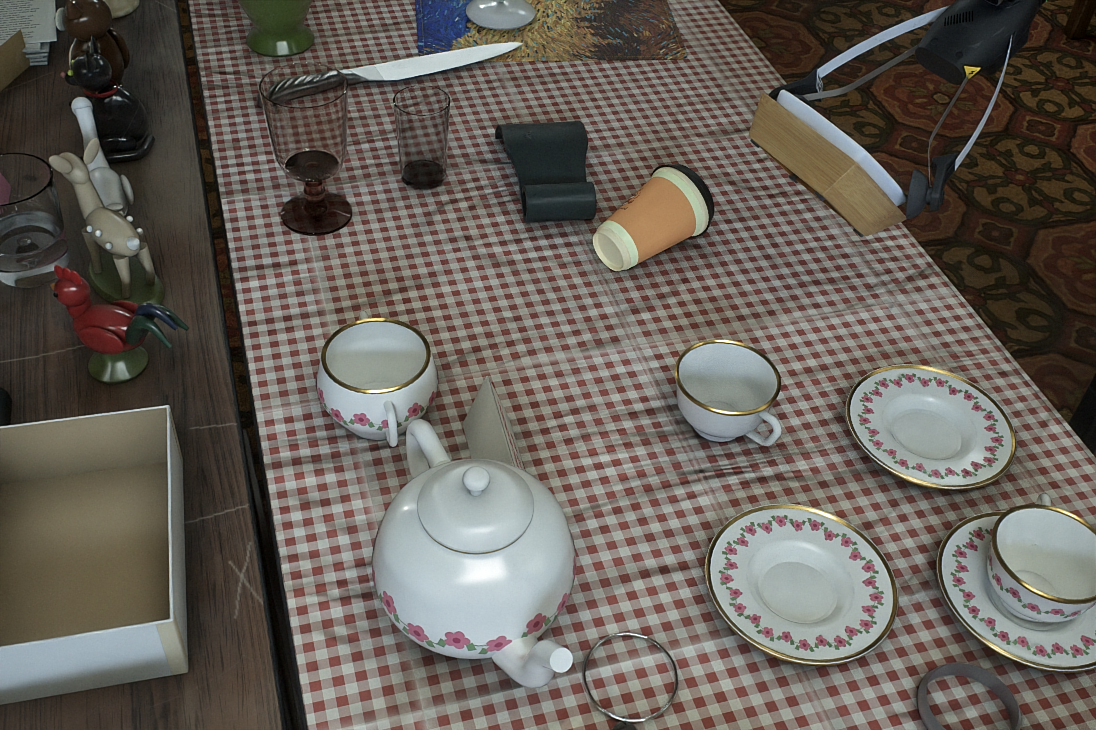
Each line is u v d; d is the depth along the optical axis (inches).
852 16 123.86
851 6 125.51
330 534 35.48
